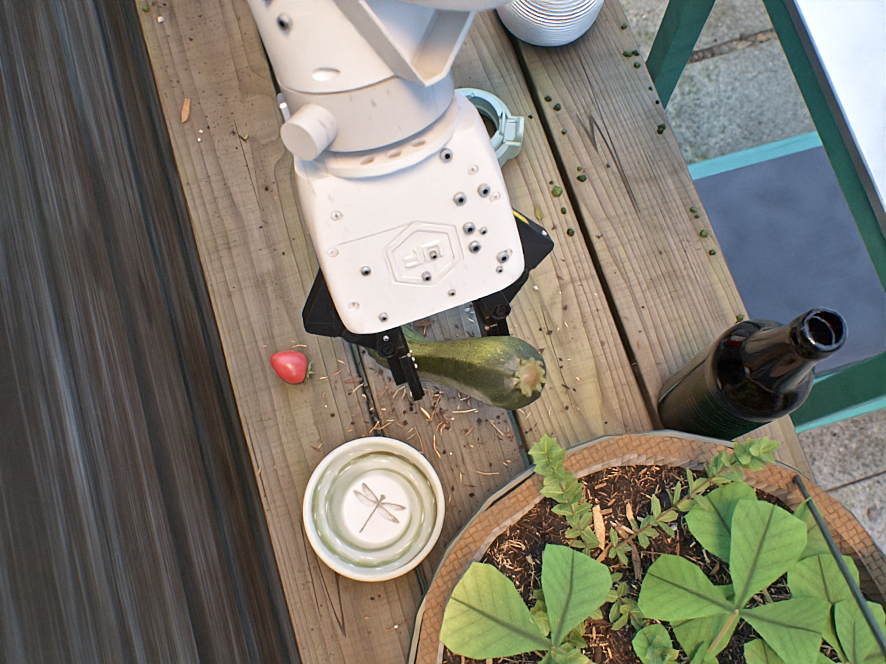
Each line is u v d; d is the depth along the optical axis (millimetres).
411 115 364
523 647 406
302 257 651
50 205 535
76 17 724
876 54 643
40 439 415
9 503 375
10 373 408
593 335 634
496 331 486
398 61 330
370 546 590
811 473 609
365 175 378
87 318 534
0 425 387
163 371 659
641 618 477
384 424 618
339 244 408
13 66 547
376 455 601
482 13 700
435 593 464
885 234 622
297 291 645
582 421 619
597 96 680
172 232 825
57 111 591
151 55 695
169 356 680
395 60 332
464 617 410
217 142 675
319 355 633
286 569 597
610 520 488
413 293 436
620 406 621
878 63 641
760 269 1197
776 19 692
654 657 418
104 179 668
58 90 604
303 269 649
